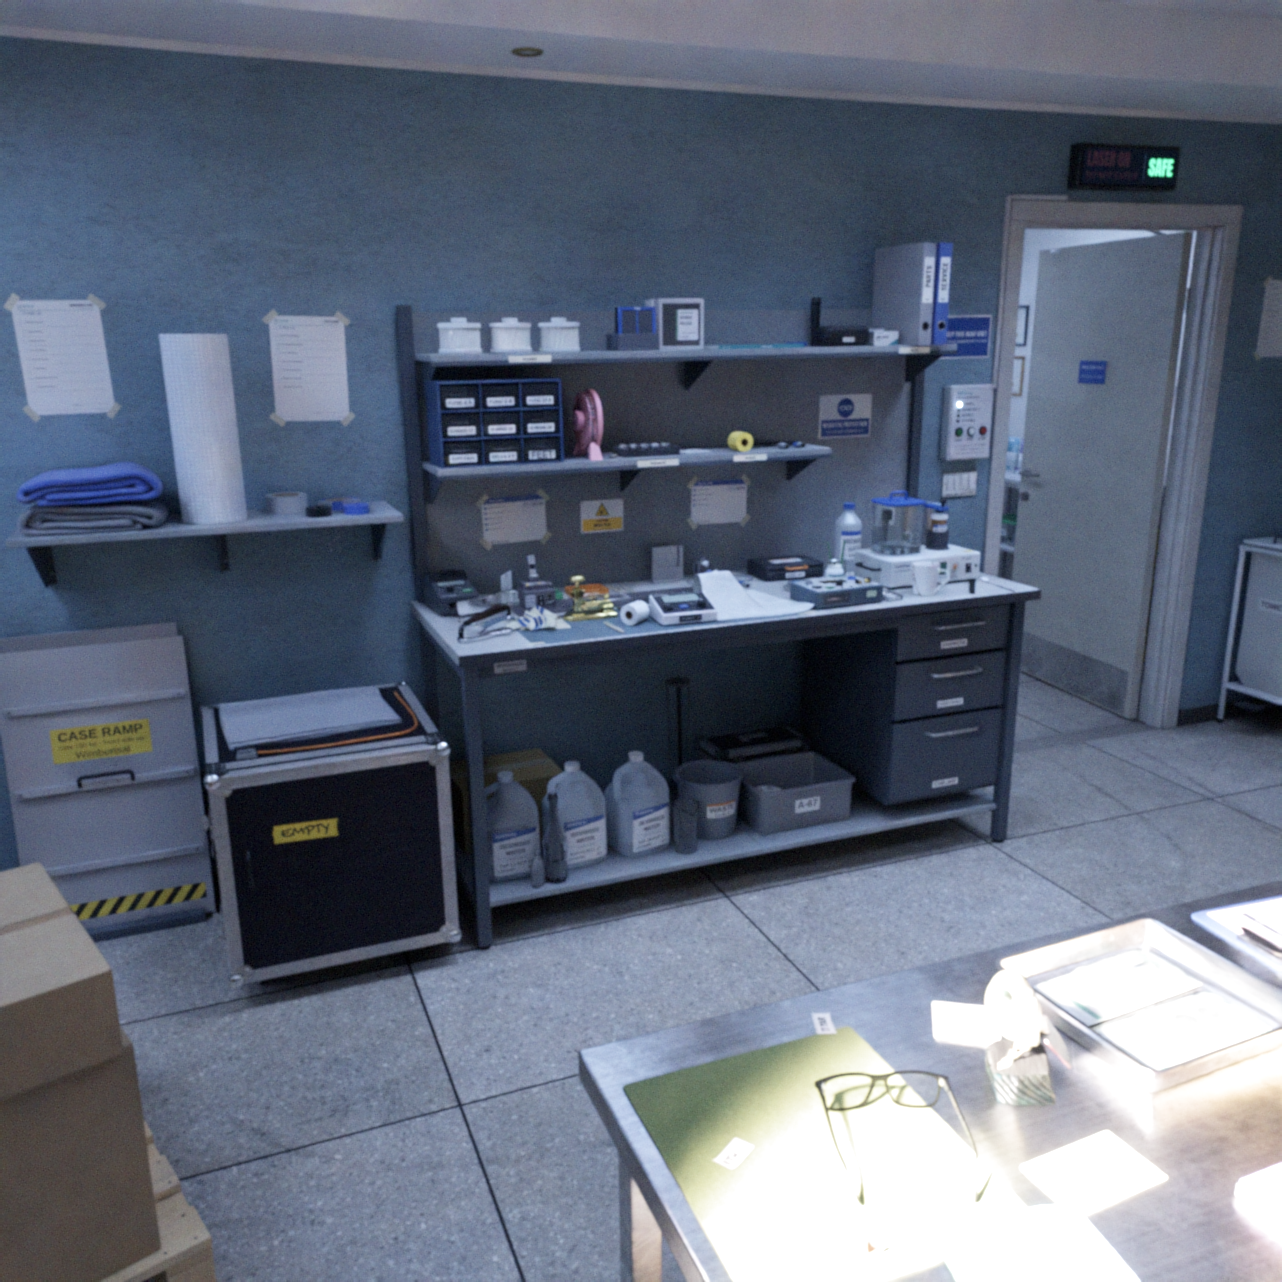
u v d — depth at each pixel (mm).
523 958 3203
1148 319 4749
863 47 3266
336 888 2984
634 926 3366
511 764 3669
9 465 3105
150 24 2854
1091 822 4040
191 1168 2423
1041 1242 1023
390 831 3000
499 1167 2406
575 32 2967
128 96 2999
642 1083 1255
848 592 3408
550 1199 2316
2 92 2901
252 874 2891
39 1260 1887
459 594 3378
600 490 3708
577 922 3394
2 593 3176
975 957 1504
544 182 3438
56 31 2906
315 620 3508
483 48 3098
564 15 2947
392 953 3240
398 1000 3011
